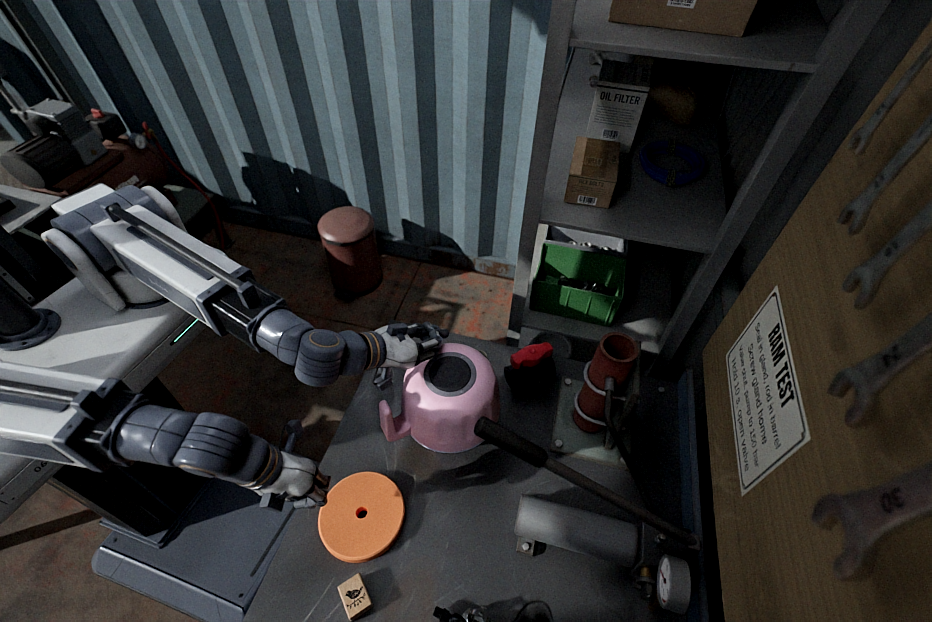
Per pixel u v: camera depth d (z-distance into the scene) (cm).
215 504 153.7
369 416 104.0
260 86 215.3
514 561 87.2
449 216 242.2
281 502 71.4
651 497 95.5
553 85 81.1
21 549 169.8
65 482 116.3
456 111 200.2
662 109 126.9
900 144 52.4
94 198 87.9
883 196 52.8
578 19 80.6
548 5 164.1
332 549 85.2
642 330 127.5
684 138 123.9
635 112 111.3
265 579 84.1
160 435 61.3
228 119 227.7
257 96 219.3
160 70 218.0
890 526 37.4
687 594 69.6
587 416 98.3
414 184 228.6
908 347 39.2
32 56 215.8
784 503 58.2
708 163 117.0
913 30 73.2
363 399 106.5
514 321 126.7
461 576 85.3
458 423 83.7
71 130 192.5
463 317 239.9
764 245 102.5
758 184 85.3
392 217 251.7
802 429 57.4
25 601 160.9
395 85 196.6
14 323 86.2
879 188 47.6
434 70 191.2
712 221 103.0
